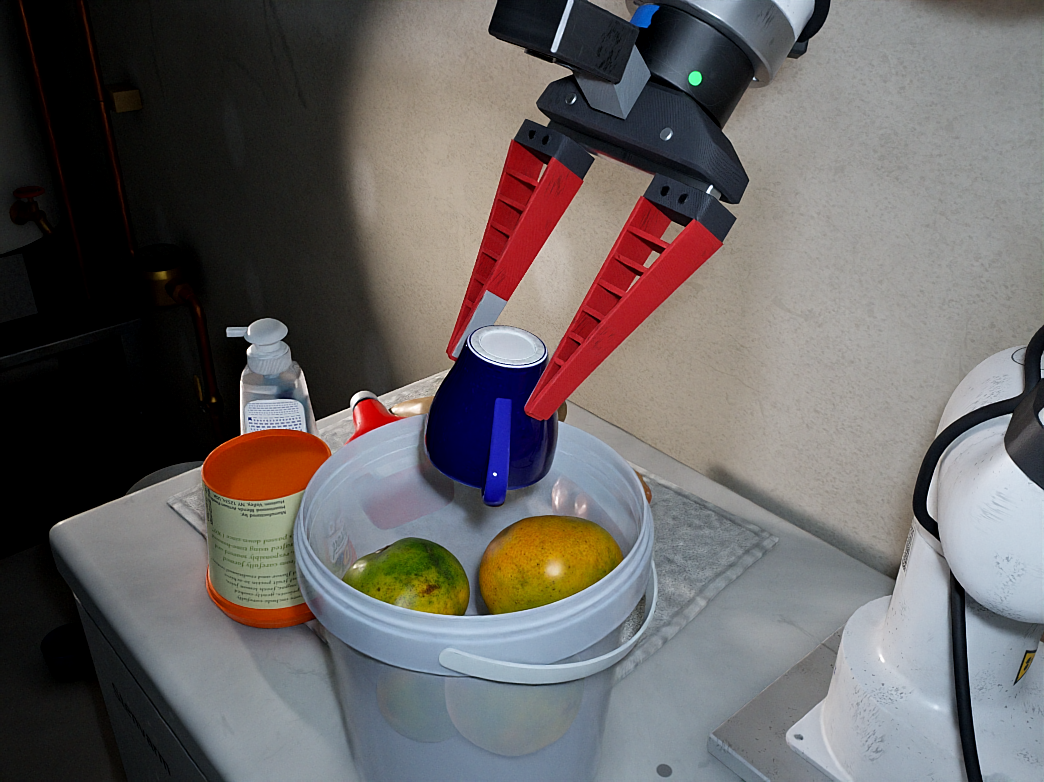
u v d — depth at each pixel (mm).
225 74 1621
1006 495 378
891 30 752
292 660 688
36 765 1607
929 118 753
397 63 1249
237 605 700
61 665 1735
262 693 661
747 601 751
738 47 410
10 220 1986
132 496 855
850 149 811
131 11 1825
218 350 2067
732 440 1023
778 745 611
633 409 1125
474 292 467
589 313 415
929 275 795
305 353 1746
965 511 398
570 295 1143
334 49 1348
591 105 423
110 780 1584
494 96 1128
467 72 1150
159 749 770
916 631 536
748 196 905
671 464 915
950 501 413
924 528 476
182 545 797
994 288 758
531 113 1090
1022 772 507
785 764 598
